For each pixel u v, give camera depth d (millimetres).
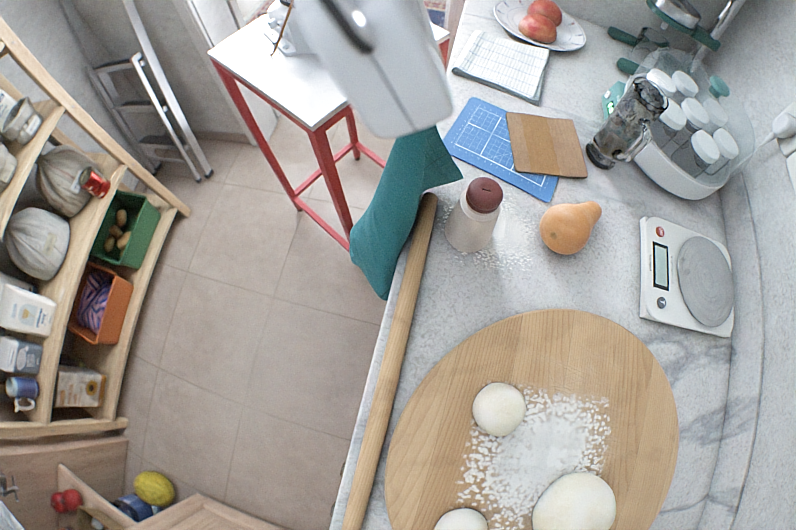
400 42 97
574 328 394
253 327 1301
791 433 217
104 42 877
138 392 1203
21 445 566
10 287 609
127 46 919
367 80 109
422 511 332
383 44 97
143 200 1216
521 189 466
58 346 772
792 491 170
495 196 341
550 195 462
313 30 92
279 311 1321
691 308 383
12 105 535
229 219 1440
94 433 994
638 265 435
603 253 440
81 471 809
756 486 240
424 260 422
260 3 1988
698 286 393
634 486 328
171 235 1421
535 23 529
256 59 595
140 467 1099
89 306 1142
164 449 1134
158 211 1293
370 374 396
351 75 107
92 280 1143
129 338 1160
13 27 434
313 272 1368
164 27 842
